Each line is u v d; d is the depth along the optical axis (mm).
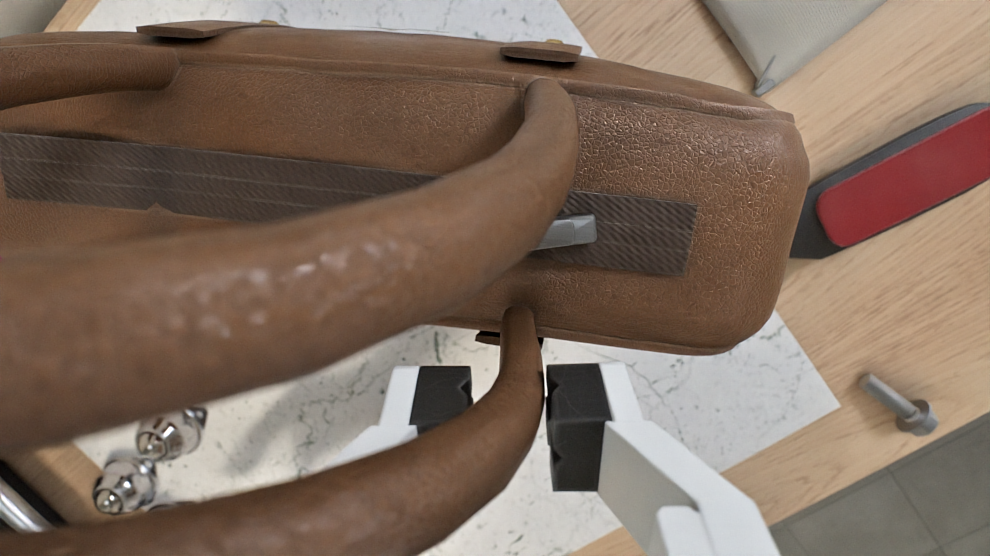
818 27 294
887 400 356
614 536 427
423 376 97
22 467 473
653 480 78
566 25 321
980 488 1335
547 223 66
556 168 67
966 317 348
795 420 381
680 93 145
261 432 432
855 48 309
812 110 322
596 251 147
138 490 443
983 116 292
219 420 433
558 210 73
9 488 421
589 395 91
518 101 142
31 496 474
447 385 94
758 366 372
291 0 333
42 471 472
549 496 421
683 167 138
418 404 90
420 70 146
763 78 311
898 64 309
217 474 449
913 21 302
